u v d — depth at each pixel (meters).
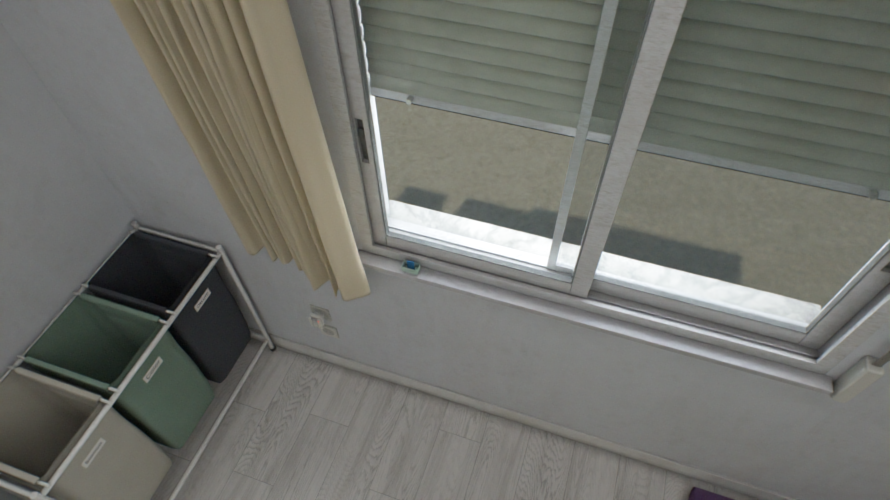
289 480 2.375
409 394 2.599
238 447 2.462
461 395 2.492
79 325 2.036
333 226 1.569
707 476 2.302
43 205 1.839
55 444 2.065
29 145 1.744
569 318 1.700
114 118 1.756
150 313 2.012
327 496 2.334
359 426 2.511
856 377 1.478
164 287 2.416
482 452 2.435
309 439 2.479
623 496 2.320
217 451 2.452
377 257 1.849
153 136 1.761
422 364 2.403
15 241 1.779
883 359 1.415
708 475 2.292
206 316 2.190
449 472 2.386
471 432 2.488
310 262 1.778
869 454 1.816
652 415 2.087
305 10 1.216
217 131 1.467
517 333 1.955
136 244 2.203
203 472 2.400
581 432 2.386
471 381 2.374
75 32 1.511
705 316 1.636
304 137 1.317
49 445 2.041
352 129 1.453
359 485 2.359
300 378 2.654
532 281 1.718
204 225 2.093
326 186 1.454
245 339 2.524
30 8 1.497
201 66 1.305
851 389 1.512
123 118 1.740
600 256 1.531
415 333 2.205
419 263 1.800
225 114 1.372
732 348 1.621
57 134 1.823
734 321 1.611
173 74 1.383
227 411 2.561
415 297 1.993
